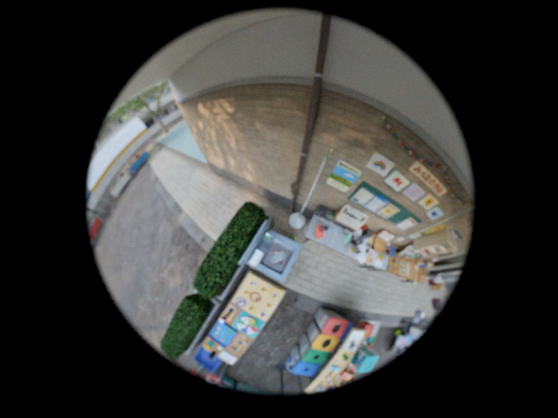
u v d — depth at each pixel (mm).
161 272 1562
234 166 2253
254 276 1268
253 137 1349
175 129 6323
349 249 1361
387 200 987
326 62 366
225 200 2672
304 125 920
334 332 883
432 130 248
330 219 1630
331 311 1398
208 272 1136
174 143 4693
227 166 2414
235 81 694
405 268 1131
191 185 2924
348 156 940
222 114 1178
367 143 723
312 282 1798
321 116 766
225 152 1964
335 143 912
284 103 804
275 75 586
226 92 855
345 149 901
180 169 3345
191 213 2459
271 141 1282
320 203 1824
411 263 1163
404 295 1239
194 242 2097
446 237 434
